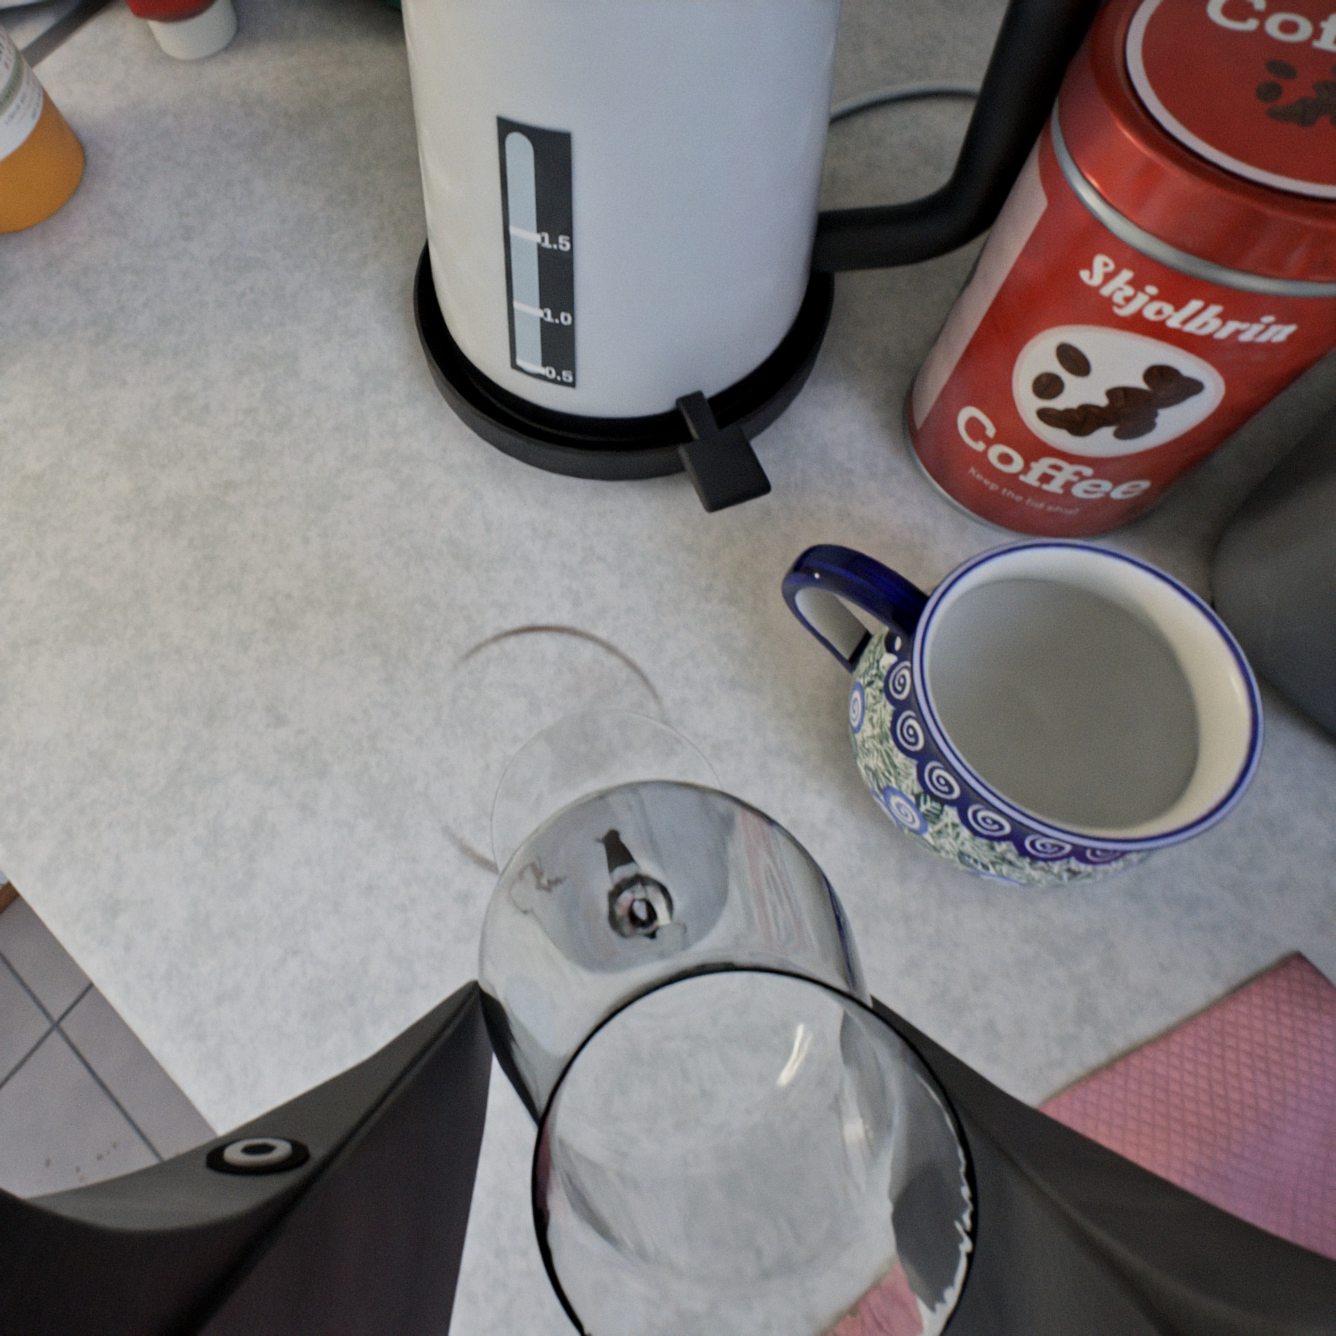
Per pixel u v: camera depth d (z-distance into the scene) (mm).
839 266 358
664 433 383
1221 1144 266
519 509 393
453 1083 113
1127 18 239
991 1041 294
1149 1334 56
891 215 345
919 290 412
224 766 364
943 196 330
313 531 402
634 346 331
